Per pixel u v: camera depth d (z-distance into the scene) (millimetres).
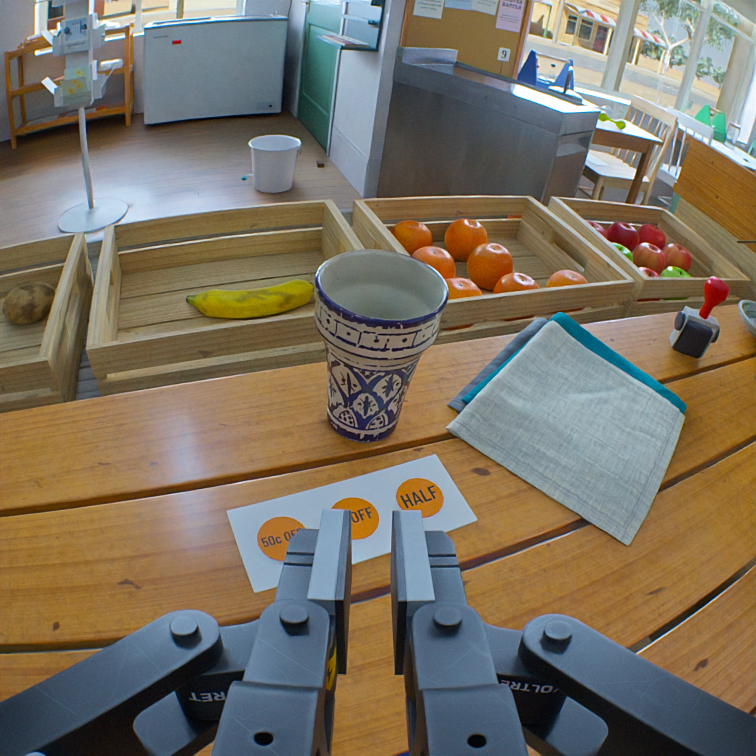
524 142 1346
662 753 50
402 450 372
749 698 229
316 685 66
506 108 1324
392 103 1576
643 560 318
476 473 364
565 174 1447
